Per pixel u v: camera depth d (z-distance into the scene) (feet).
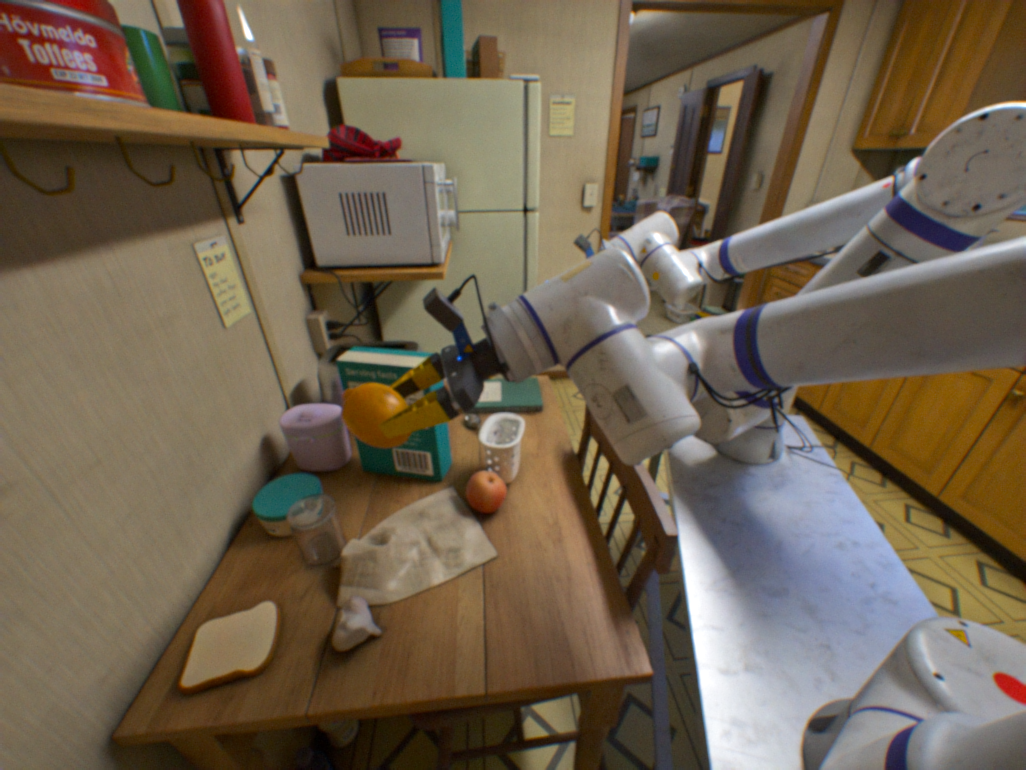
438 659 1.904
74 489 1.592
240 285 2.755
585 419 3.125
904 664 1.463
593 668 1.867
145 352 1.963
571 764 3.449
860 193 2.591
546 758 3.485
